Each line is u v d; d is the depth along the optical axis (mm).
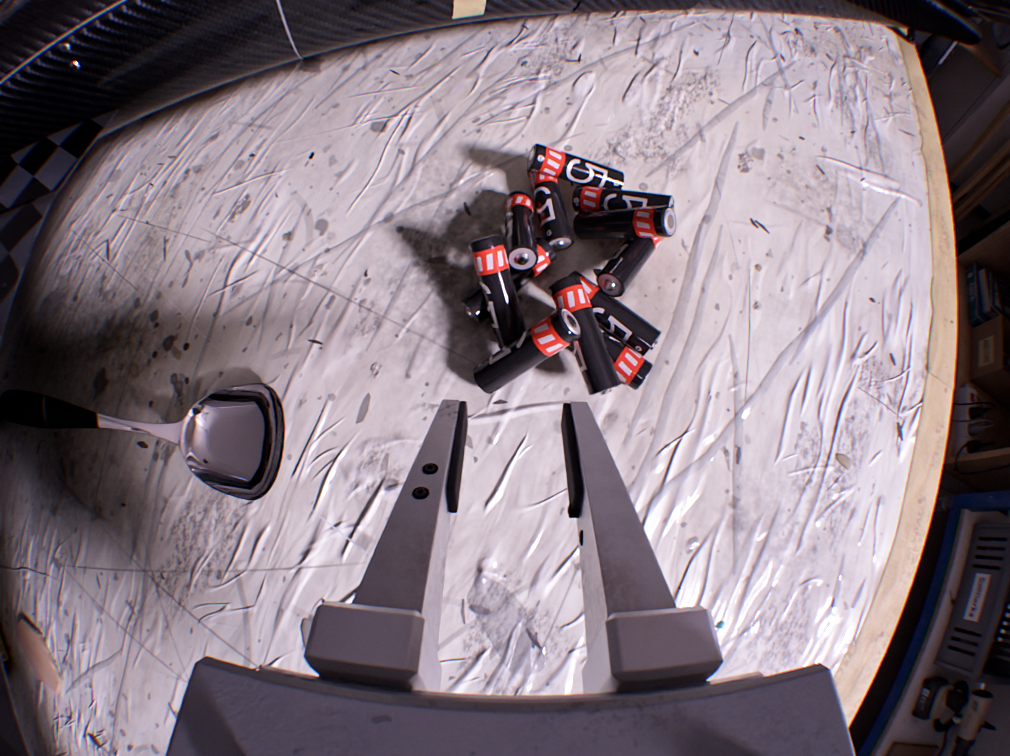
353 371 206
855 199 214
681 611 62
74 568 191
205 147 255
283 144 246
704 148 225
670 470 187
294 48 178
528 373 201
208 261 229
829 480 180
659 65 243
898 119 230
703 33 252
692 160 223
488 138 233
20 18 80
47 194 136
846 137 225
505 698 56
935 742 572
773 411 190
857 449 182
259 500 195
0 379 230
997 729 460
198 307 222
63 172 140
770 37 252
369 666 55
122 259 238
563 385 199
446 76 249
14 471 209
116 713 167
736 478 184
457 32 261
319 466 197
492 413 198
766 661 163
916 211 210
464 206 223
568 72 244
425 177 229
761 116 230
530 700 56
